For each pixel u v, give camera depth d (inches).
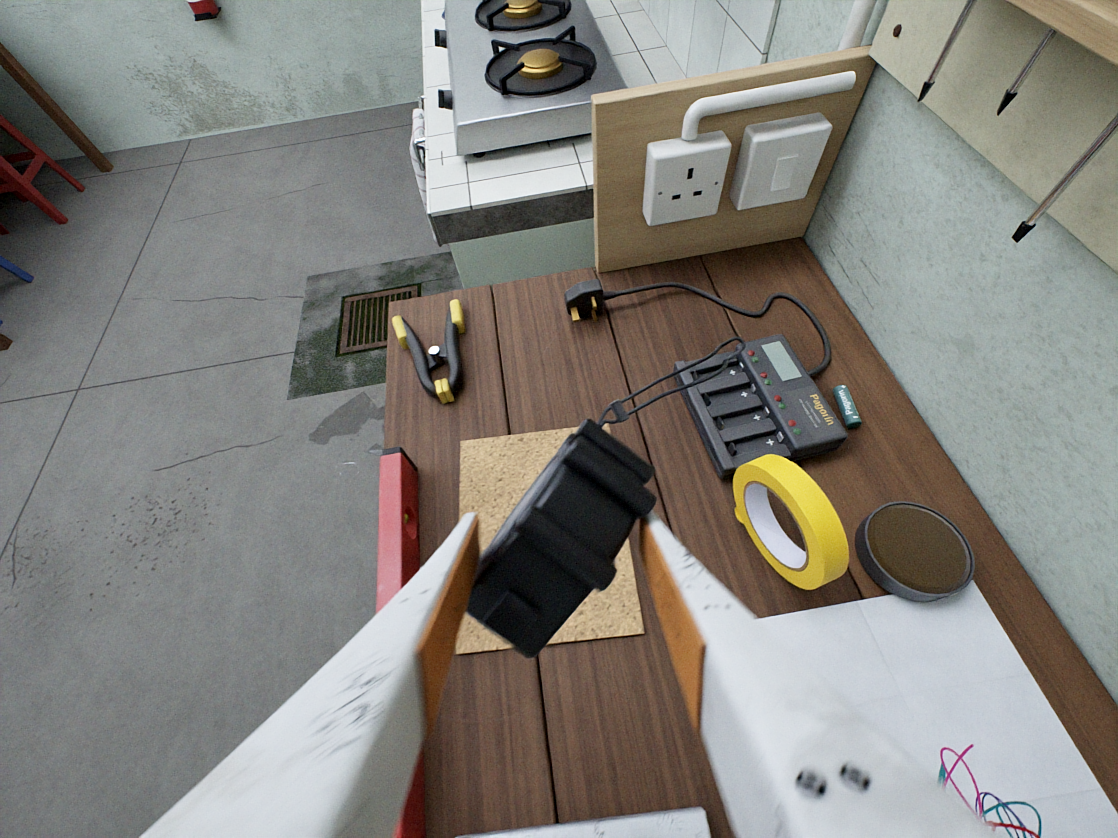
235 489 61.29
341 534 56.93
